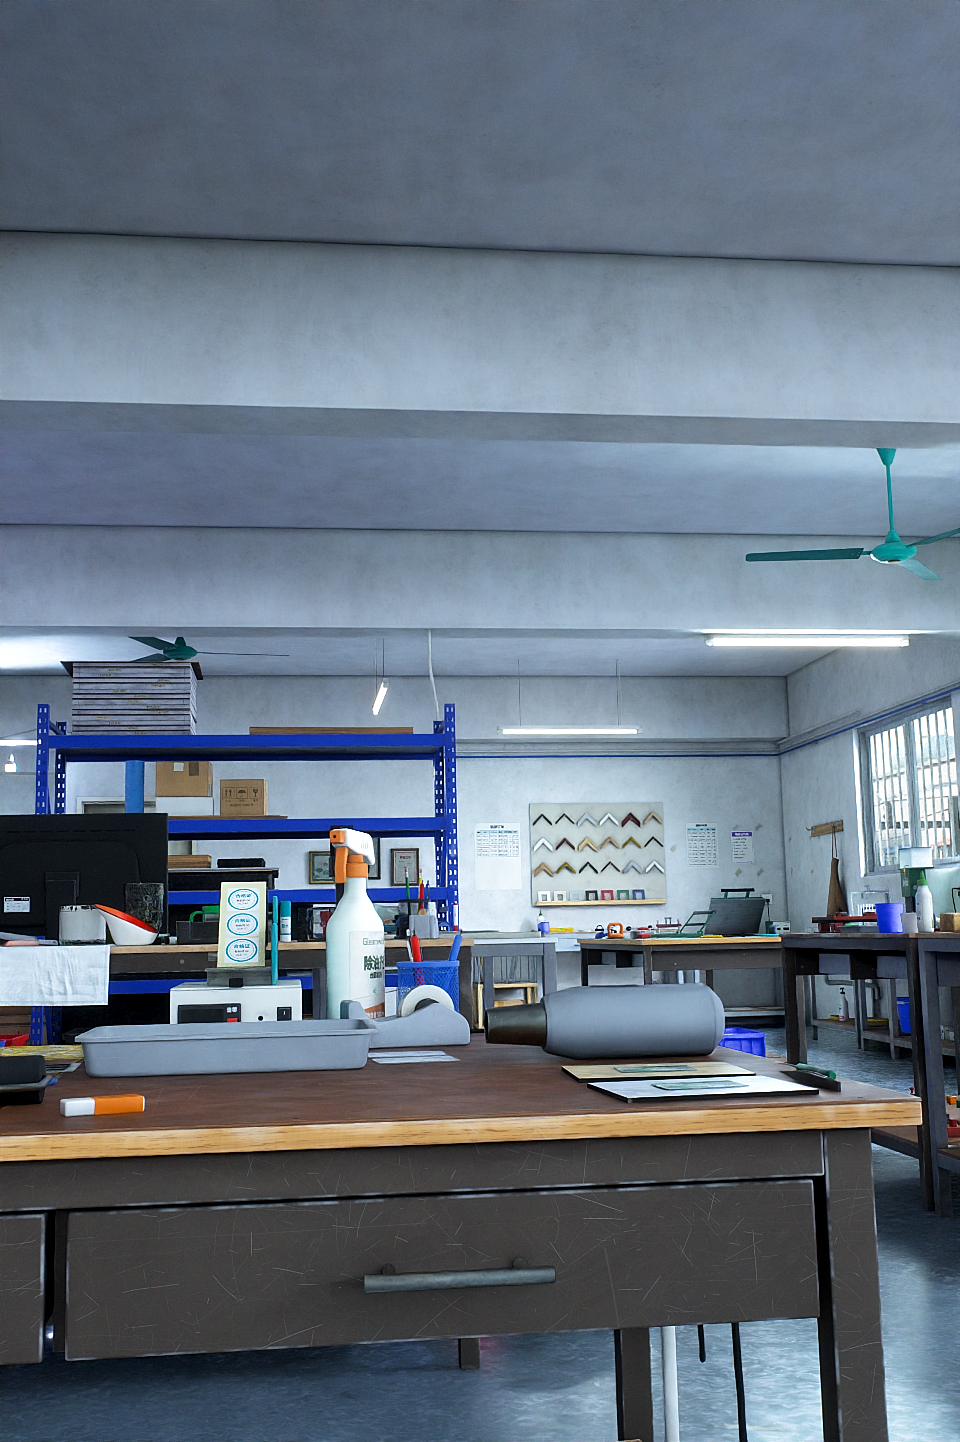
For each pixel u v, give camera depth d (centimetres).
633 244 488.1
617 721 1316.4
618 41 376.2
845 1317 113.3
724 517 816.7
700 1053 153.4
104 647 1143.8
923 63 388.7
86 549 803.2
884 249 495.6
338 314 478.9
